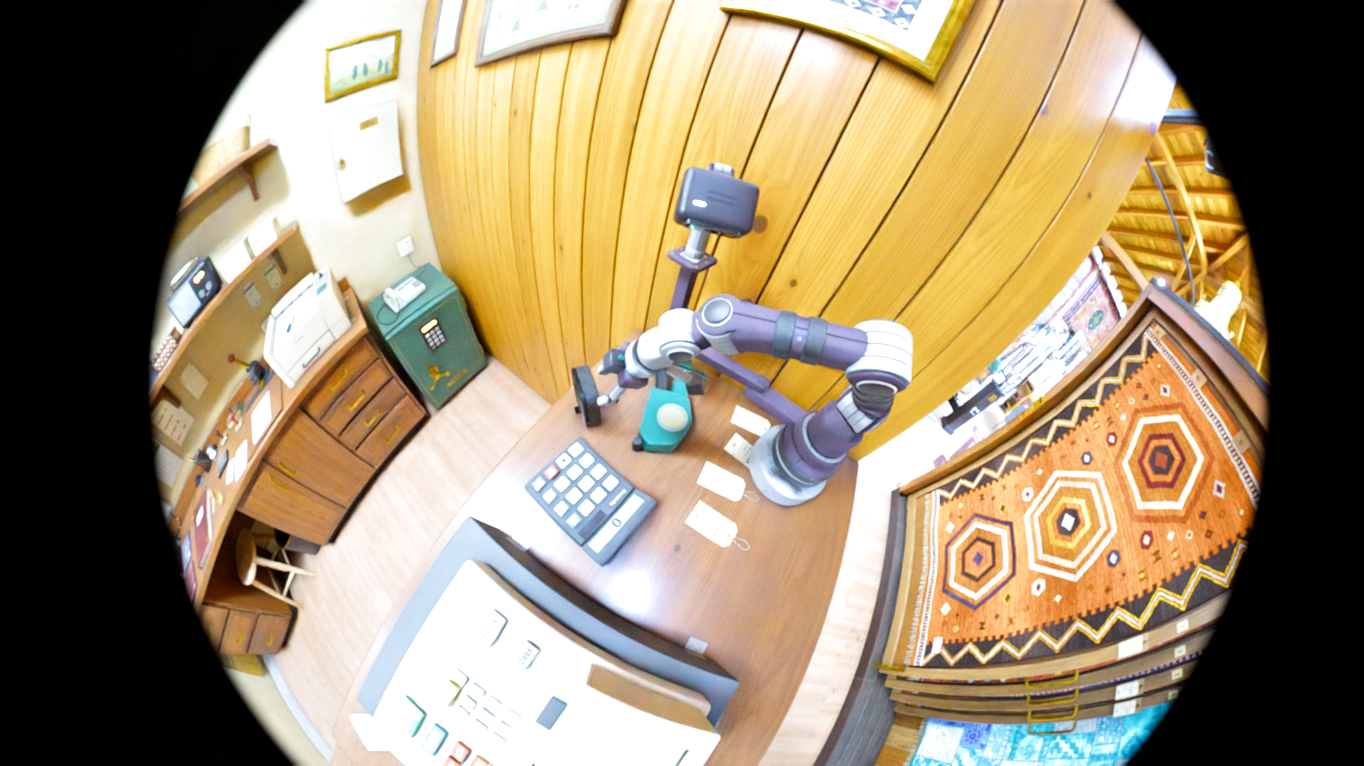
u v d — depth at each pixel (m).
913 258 0.324
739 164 0.347
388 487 0.775
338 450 0.478
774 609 0.391
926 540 1.242
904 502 1.613
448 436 1.086
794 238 0.396
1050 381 3.040
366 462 0.660
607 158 0.409
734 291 0.511
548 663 0.163
